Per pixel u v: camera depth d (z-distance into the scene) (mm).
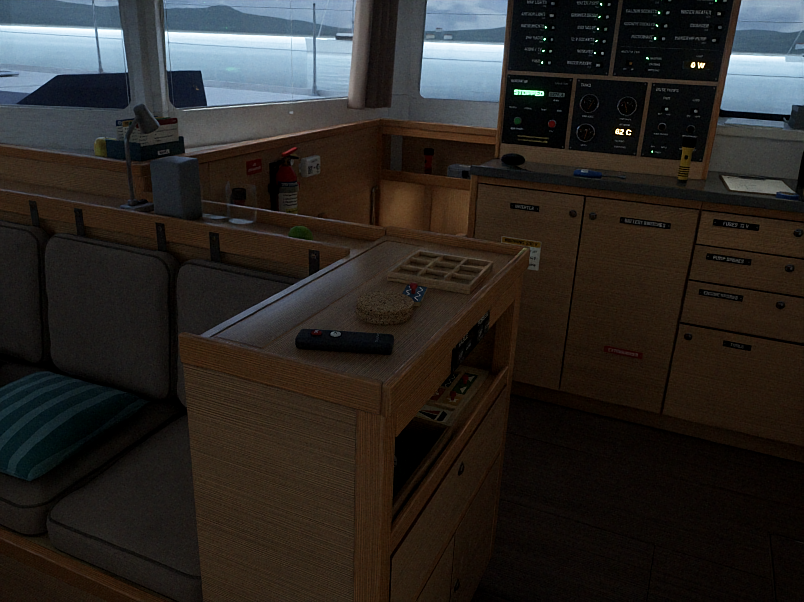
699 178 2549
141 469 1534
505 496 2208
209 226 1649
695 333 2437
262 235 1592
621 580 1879
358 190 3215
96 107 2498
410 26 3241
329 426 975
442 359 1085
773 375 2372
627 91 2556
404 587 1151
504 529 2058
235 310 1580
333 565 1060
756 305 2324
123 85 2608
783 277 2263
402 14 3203
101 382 1836
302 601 1116
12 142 2293
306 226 1760
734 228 2278
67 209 1833
